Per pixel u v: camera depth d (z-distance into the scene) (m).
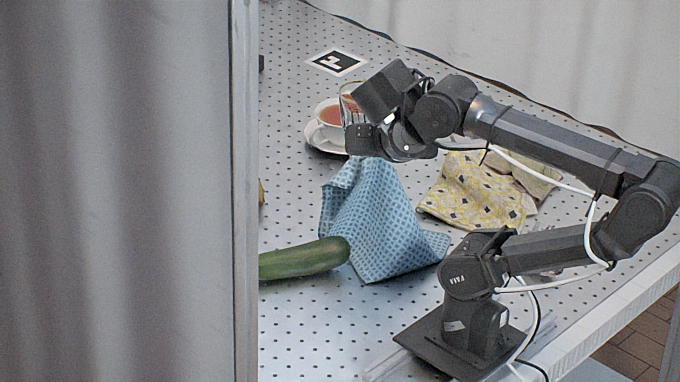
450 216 1.992
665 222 1.417
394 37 2.531
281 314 1.778
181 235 1.172
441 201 2.013
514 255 1.570
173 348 1.260
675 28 2.083
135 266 1.269
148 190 1.186
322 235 1.914
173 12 1.052
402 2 2.477
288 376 1.667
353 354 1.711
